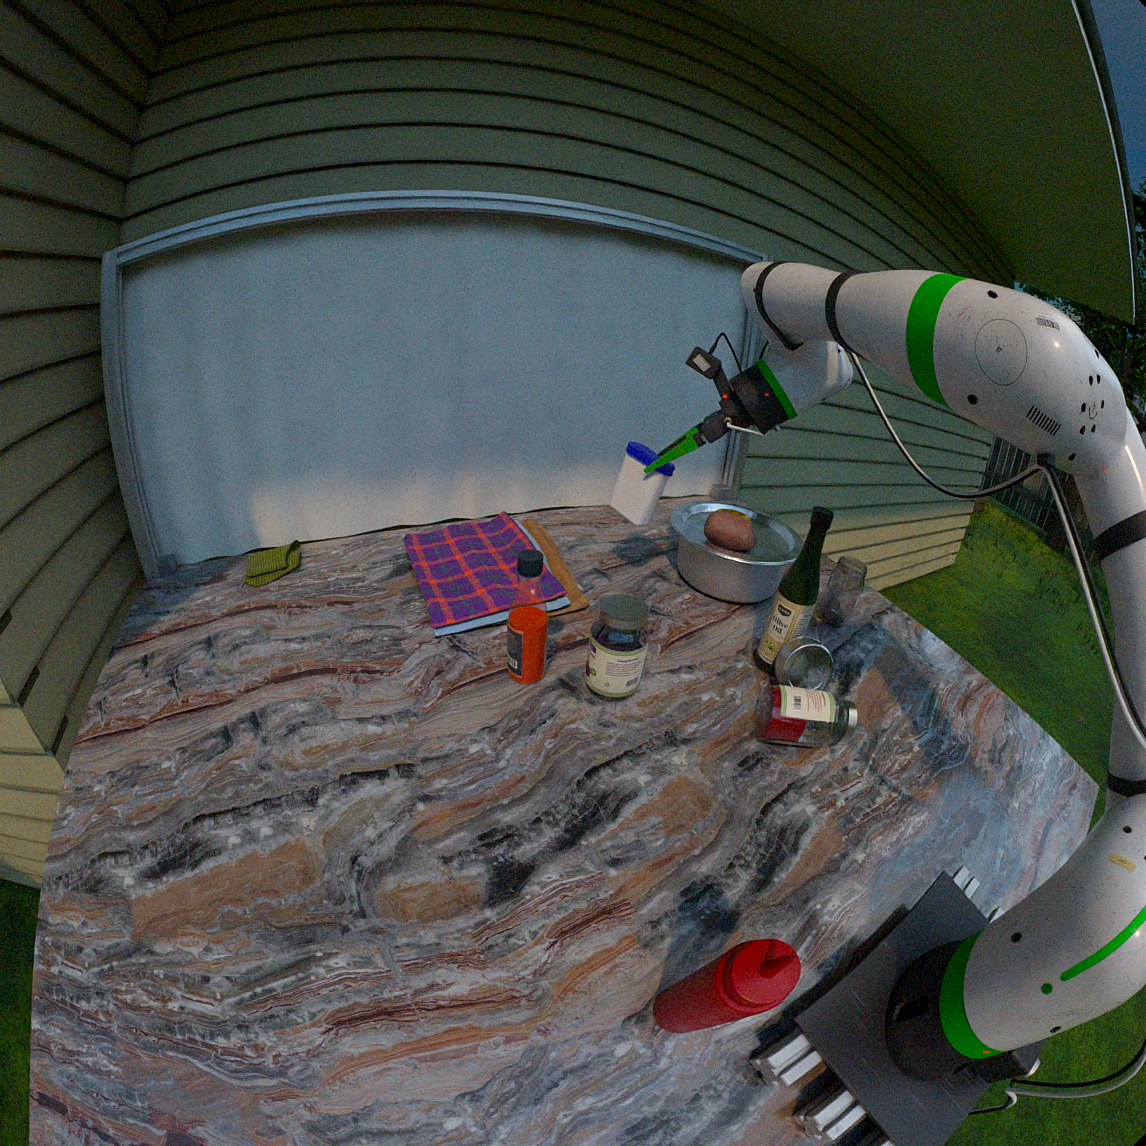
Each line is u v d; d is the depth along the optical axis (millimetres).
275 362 732
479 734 553
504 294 855
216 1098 95
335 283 704
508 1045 234
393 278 752
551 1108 178
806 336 485
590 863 411
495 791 482
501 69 649
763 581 803
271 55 394
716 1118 157
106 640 652
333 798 439
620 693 606
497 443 1021
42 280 287
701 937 333
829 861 393
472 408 950
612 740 560
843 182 1066
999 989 101
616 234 857
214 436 731
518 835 435
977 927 230
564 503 1168
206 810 375
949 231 1320
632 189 952
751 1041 225
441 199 663
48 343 370
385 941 308
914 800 446
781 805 469
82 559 580
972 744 513
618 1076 208
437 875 382
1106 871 79
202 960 221
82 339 486
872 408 1660
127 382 580
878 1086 123
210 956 229
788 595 615
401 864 386
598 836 440
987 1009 99
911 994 183
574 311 930
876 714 593
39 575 428
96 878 230
